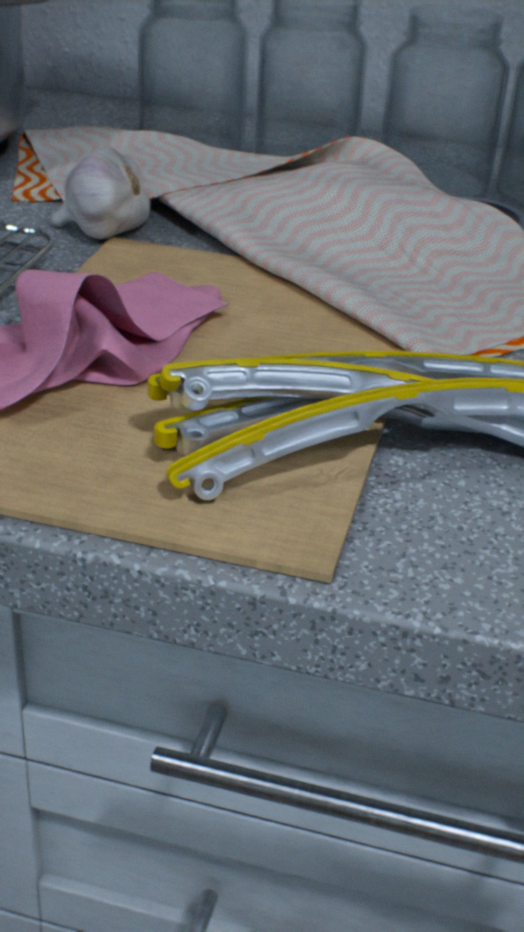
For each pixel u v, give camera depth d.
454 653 0.438
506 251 0.732
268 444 0.489
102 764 0.592
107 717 0.583
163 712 0.570
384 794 0.552
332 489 0.502
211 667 0.544
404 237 0.720
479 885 0.565
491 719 0.505
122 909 0.657
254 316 0.645
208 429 0.500
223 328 0.630
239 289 0.675
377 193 0.732
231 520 0.479
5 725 0.596
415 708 0.524
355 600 0.446
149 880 0.648
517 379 0.521
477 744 0.525
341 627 0.446
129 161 0.740
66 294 0.547
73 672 0.572
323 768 0.561
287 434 0.490
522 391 0.515
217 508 0.485
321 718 0.543
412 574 0.462
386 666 0.451
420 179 0.779
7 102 0.824
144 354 0.569
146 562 0.459
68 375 0.555
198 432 0.502
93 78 1.016
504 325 0.656
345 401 0.490
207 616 0.462
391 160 0.788
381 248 0.714
